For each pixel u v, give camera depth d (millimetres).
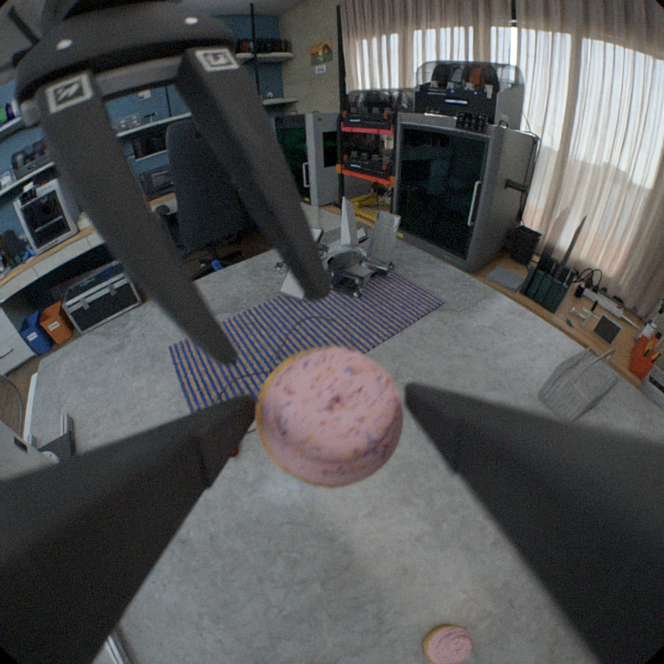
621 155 636
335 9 1305
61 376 548
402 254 911
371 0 1043
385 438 94
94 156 57
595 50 441
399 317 670
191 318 76
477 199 912
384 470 409
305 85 2041
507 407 59
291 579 287
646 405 405
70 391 514
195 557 299
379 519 351
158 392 526
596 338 820
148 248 69
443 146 1263
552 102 757
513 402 479
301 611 252
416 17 952
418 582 275
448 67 808
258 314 697
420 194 1366
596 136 717
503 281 1085
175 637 197
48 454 351
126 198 64
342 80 1710
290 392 96
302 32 1664
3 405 1228
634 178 633
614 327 749
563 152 852
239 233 2750
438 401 78
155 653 168
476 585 256
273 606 256
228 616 238
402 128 1000
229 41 84
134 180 66
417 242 1262
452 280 793
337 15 1326
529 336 609
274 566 301
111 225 62
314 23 1519
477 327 641
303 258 100
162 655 169
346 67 1516
